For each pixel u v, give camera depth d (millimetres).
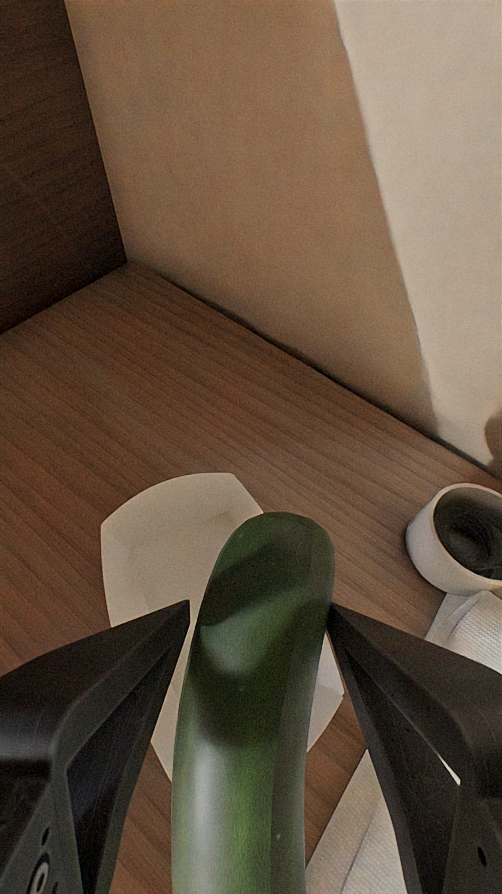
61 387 346
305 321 353
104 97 331
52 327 386
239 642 111
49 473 300
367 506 296
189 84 273
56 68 314
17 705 63
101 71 315
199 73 263
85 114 350
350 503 297
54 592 254
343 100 219
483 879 53
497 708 62
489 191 204
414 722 72
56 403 336
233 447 320
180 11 245
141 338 383
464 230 223
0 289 381
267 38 223
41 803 55
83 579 259
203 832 99
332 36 203
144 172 360
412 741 90
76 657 81
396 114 208
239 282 375
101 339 380
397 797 80
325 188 259
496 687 69
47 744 59
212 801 100
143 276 435
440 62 184
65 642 239
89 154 373
